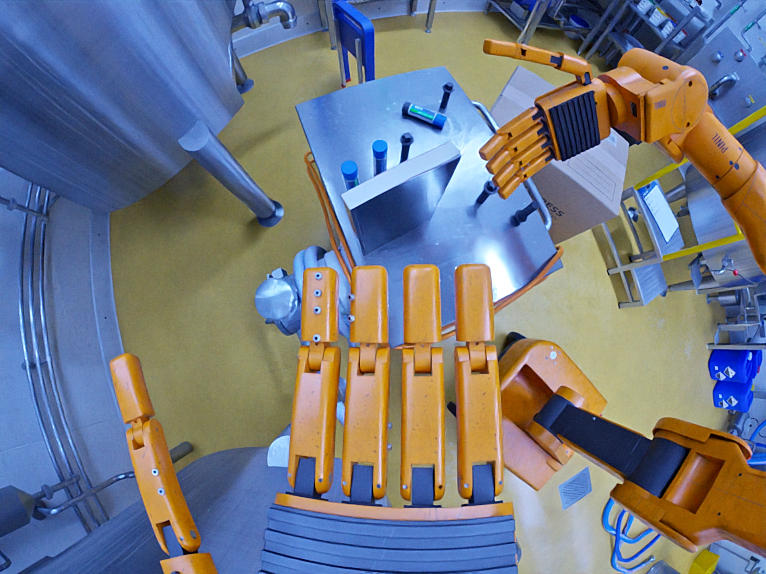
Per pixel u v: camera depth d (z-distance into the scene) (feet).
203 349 4.098
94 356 3.193
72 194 1.658
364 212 0.967
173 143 2.061
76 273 3.179
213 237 4.368
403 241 1.585
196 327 4.141
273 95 4.833
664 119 0.553
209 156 2.371
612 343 4.462
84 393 2.671
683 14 2.433
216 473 1.570
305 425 0.279
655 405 4.324
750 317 3.776
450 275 1.572
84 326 3.140
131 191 2.134
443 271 1.573
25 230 1.875
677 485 0.836
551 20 5.004
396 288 1.547
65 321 2.699
